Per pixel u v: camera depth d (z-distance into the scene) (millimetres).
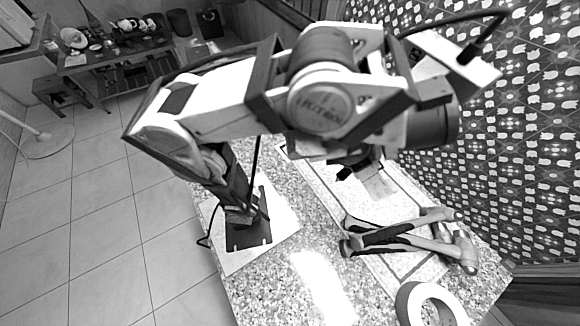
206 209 546
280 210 547
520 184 393
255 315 423
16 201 1296
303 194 586
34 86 1570
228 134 166
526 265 446
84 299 1000
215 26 2512
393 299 438
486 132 403
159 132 162
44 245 1144
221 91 152
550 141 331
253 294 445
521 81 329
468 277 467
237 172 327
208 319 961
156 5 2448
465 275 469
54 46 1403
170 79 206
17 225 1207
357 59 161
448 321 400
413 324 377
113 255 1118
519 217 420
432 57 178
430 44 181
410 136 157
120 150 1543
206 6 2725
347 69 113
